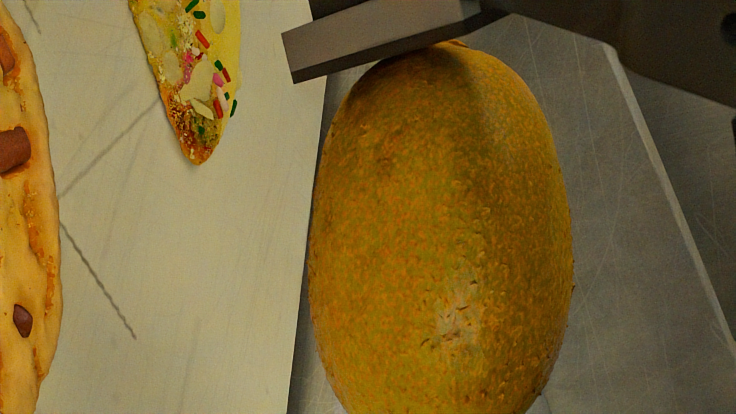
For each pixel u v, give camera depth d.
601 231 0.443
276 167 0.271
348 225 0.122
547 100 0.379
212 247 0.228
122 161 0.195
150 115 0.208
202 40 0.205
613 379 0.555
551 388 0.571
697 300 0.481
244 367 0.236
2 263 0.139
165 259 0.207
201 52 0.206
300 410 0.264
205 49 0.207
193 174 0.224
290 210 0.276
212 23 0.209
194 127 0.215
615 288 0.480
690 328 0.503
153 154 0.207
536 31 0.351
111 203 0.190
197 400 0.212
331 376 0.129
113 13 0.199
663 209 0.426
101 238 0.185
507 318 0.119
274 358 0.253
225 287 0.232
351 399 0.125
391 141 0.121
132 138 0.200
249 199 0.251
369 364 0.120
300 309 0.283
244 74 0.258
